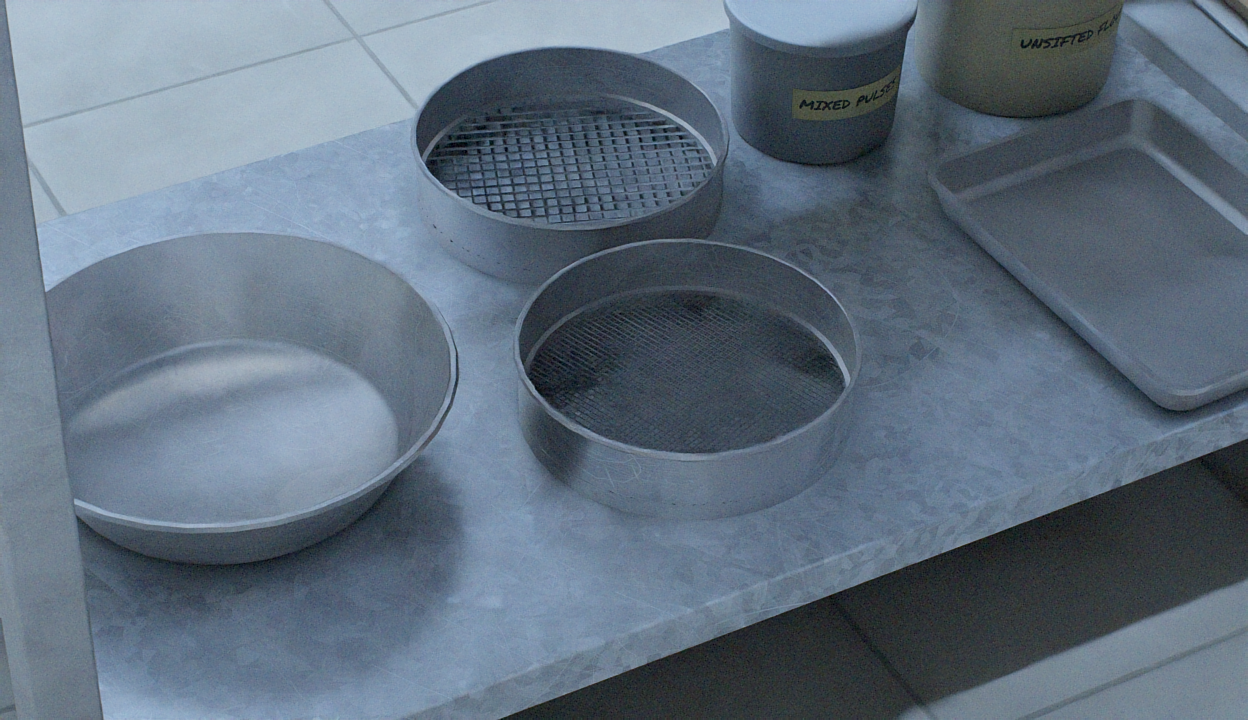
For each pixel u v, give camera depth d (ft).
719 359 5.860
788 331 5.872
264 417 5.689
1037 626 6.217
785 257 6.128
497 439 5.656
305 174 6.325
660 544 5.433
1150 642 6.186
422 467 5.588
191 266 5.785
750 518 5.494
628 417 5.715
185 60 7.838
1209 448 5.802
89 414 5.666
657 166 6.305
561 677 5.226
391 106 7.688
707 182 6.051
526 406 5.593
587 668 5.248
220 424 5.670
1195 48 7.203
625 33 7.984
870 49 6.193
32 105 7.659
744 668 6.102
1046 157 6.383
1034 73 6.465
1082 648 6.168
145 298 5.762
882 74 6.290
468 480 5.562
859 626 6.206
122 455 5.594
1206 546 6.422
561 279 5.805
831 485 5.571
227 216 6.201
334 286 5.769
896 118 6.536
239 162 7.478
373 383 5.727
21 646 4.538
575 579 5.356
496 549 5.414
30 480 4.347
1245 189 6.228
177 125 7.601
